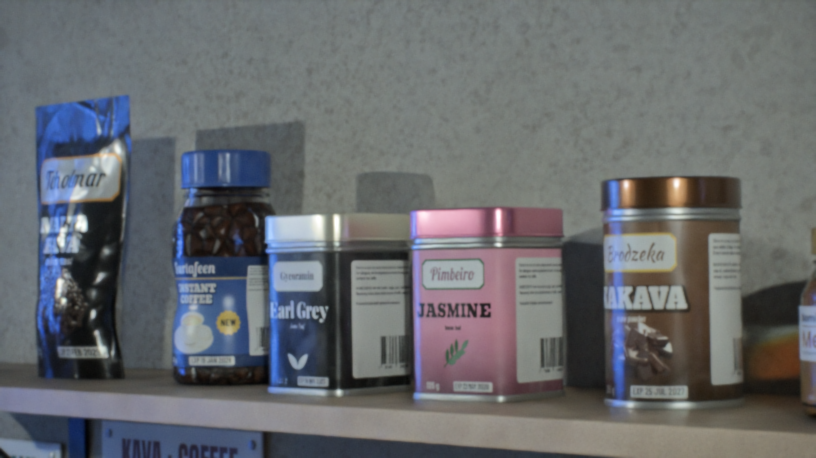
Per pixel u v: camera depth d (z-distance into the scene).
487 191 1.282
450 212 1.099
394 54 1.346
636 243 1.017
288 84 1.426
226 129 1.476
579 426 0.943
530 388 1.097
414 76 1.332
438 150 1.315
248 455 1.448
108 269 1.384
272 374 1.194
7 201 1.691
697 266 1.009
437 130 1.315
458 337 1.096
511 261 1.086
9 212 1.688
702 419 0.937
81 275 1.384
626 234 1.022
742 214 1.136
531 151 1.254
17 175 1.680
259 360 1.284
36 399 1.277
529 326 1.097
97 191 1.393
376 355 1.174
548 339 1.113
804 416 0.948
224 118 1.478
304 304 1.171
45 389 1.271
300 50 1.416
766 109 1.124
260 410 1.114
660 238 1.010
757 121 1.129
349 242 1.161
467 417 0.997
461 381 1.094
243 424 1.125
